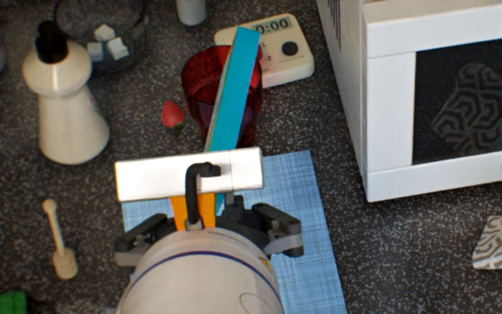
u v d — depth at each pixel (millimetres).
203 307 750
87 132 1448
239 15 1614
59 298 1375
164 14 1617
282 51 1545
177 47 1584
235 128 1074
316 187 1453
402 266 1393
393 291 1374
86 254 1407
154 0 1631
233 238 869
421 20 1236
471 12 1241
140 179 865
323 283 1379
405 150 1371
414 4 1244
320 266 1391
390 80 1289
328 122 1511
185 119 1517
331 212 1436
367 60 1264
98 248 1412
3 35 1599
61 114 1422
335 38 1475
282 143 1494
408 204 1441
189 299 760
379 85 1291
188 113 1522
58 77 1383
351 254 1403
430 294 1372
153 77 1556
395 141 1357
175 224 927
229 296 772
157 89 1545
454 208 1437
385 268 1392
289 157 1479
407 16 1234
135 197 864
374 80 1284
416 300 1368
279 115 1519
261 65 1535
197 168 826
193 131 1506
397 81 1292
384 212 1435
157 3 1628
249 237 924
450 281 1381
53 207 1310
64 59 1384
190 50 1581
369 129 1337
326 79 1550
